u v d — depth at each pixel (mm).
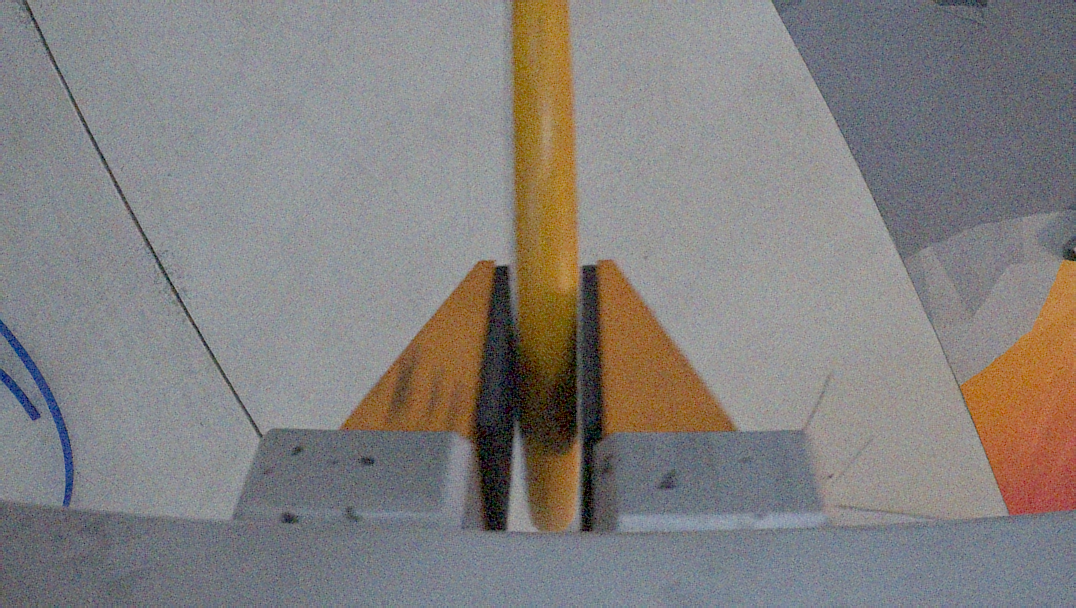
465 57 565
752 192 575
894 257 580
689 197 576
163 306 593
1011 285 580
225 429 606
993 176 569
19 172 580
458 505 65
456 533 52
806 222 578
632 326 89
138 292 592
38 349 600
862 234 578
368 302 591
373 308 591
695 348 592
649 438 69
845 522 599
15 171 580
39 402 606
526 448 105
